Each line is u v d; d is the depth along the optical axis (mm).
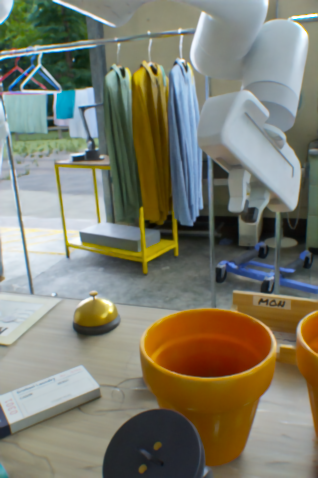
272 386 567
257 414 518
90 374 617
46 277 3452
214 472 440
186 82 1915
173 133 1863
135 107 1844
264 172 511
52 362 652
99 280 3328
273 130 507
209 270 3389
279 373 592
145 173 1982
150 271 3443
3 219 5415
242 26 488
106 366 634
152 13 3920
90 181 7789
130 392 573
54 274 3504
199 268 3442
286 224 4119
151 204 2045
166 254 3804
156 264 3584
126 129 2054
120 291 3108
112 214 4611
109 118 1906
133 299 2968
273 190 532
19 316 802
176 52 3960
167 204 2201
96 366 636
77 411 543
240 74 575
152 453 315
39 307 834
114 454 325
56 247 4186
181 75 1864
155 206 2049
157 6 3886
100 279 3346
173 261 3628
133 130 1908
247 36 505
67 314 802
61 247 4176
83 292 3129
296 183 579
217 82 3925
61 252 4031
